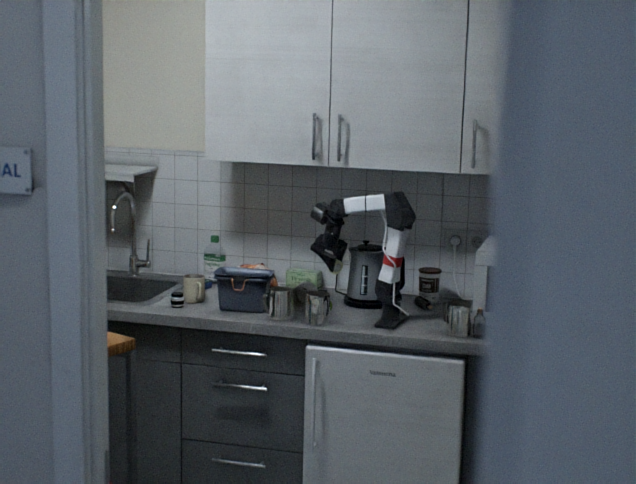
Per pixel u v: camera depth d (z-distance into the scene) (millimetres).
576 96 424
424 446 3505
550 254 438
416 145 3645
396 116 3644
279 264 4174
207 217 4215
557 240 436
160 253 4295
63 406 1937
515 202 450
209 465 3766
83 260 1886
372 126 3672
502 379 466
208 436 3746
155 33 4140
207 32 3761
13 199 1901
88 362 1924
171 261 4289
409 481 3541
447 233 3971
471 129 3587
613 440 445
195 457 3774
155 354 3741
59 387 1932
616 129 423
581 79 422
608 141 424
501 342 507
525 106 442
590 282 436
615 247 431
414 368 3465
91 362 1929
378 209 3583
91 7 1811
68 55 1809
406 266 4044
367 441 3553
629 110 420
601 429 446
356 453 3571
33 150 1873
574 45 421
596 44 419
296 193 4103
